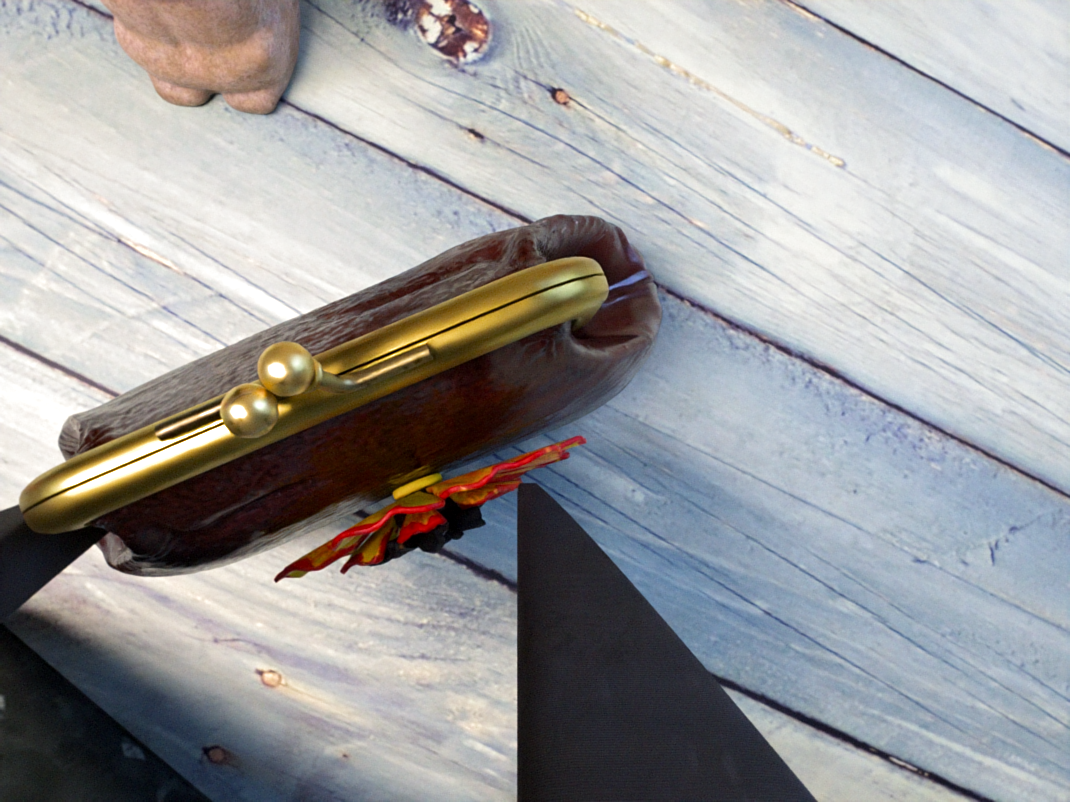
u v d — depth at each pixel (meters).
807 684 0.231
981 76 0.235
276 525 0.153
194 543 0.147
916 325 0.233
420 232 0.224
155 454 0.114
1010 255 0.235
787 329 0.231
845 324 0.232
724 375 0.230
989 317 0.235
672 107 0.229
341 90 0.223
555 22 0.227
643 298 0.187
